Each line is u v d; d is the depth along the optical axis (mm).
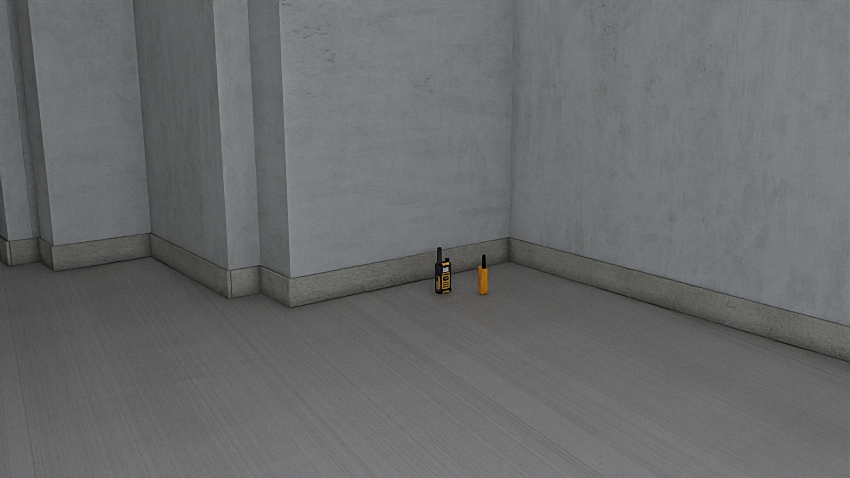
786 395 2171
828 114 2344
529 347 2512
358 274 3025
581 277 3150
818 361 2395
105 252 3449
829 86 2331
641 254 2930
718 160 2638
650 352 2468
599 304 2910
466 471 1800
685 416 2054
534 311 2839
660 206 2837
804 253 2457
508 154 3370
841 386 2224
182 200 3231
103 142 3380
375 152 2992
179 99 3113
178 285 3155
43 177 3317
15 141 3373
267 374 2321
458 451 1886
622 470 1801
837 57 2302
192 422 2034
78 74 3278
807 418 2040
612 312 2825
